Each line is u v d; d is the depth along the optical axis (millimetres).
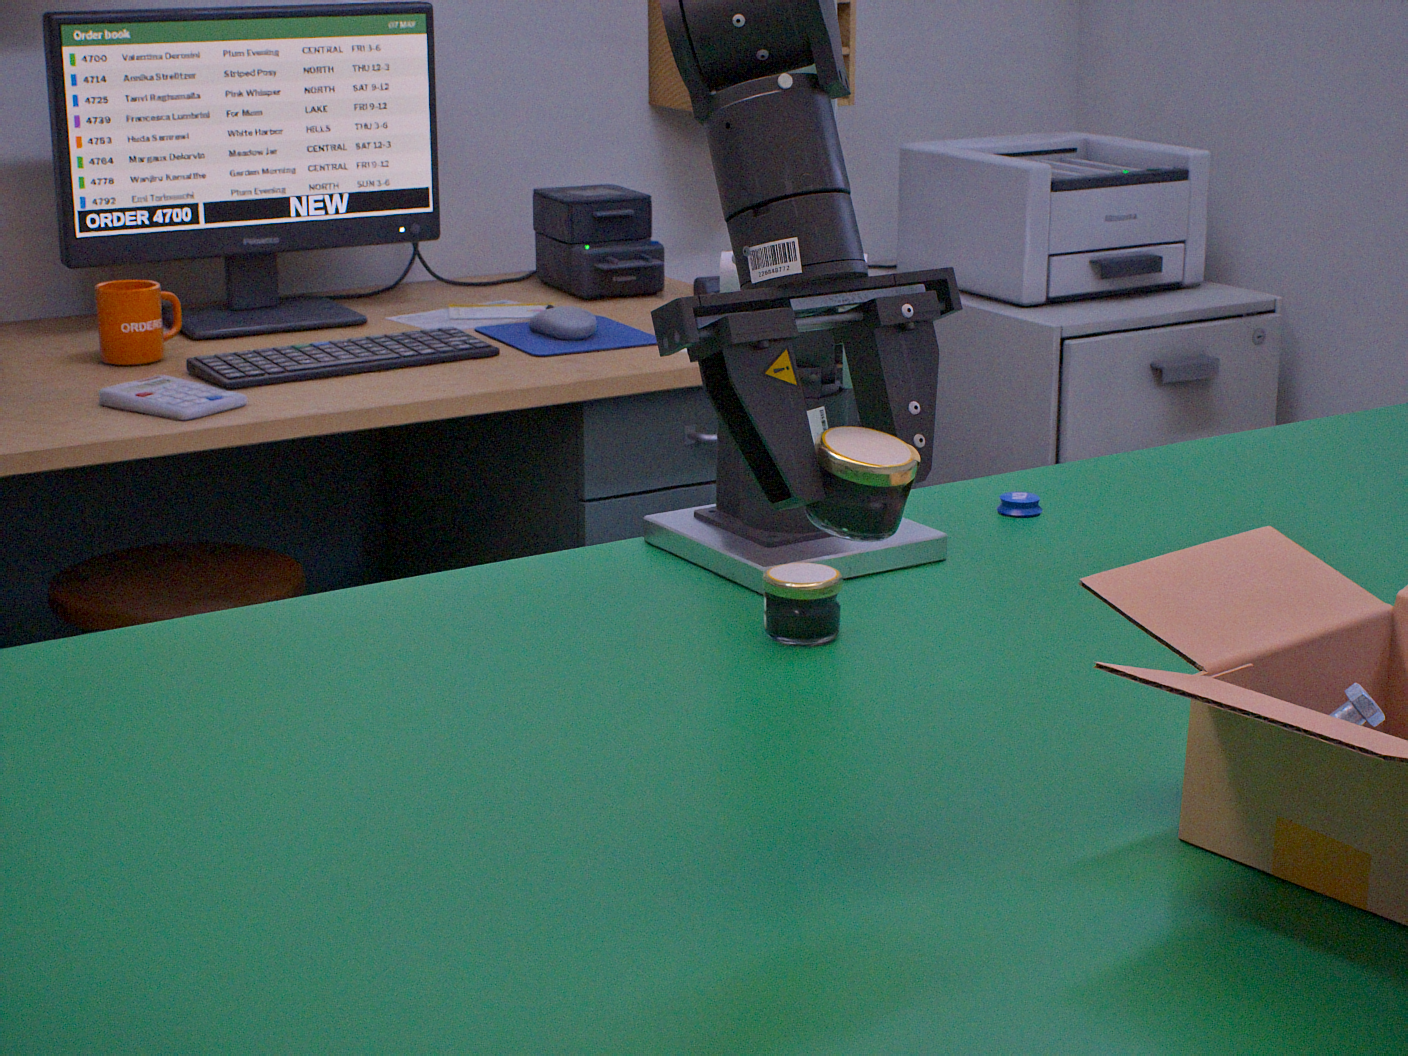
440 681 1285
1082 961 959
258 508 3382
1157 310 3498
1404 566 1495
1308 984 939
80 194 3014
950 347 3602
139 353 2910
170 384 2734
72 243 3025
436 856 1059
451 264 3534
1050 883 1032
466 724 1221
